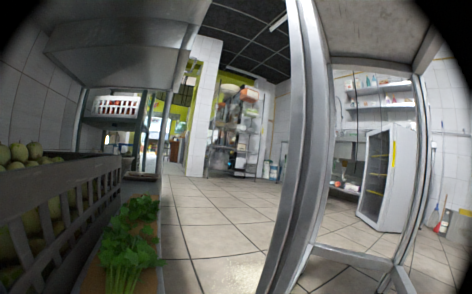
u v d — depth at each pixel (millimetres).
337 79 2218
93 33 244
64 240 95
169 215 906
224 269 495
